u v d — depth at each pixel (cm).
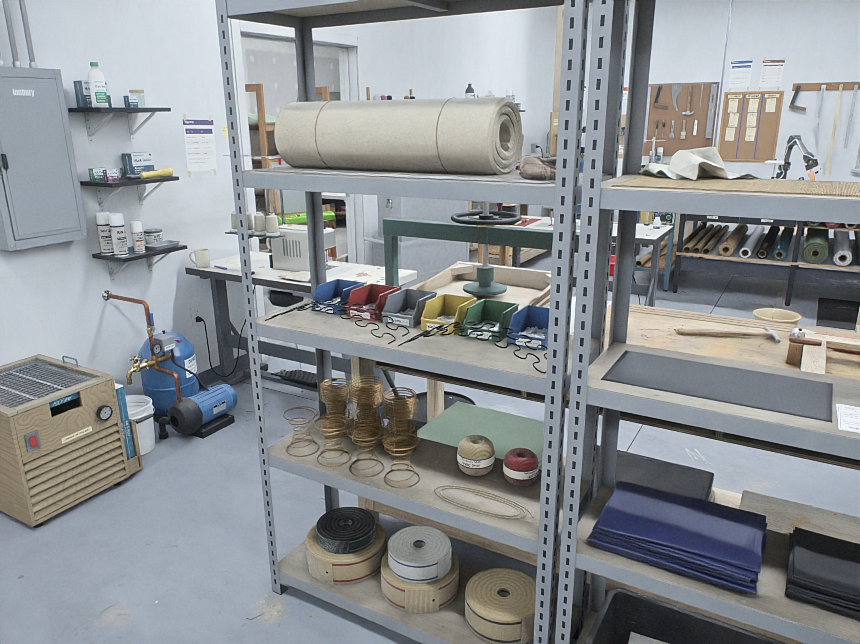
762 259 552.4
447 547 208.5
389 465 202.7
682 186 133.6
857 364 190.0
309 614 217.5
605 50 127.4
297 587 220.7
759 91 728.3
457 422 269.3
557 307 146.6
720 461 309.2
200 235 381.8
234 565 241.7
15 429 249.4
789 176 737.0
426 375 229.3
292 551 233.1
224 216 395.2
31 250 300.3
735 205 123.4
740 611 144.1
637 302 567.5
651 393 144.3
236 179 185.1
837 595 140.7
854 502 275.7
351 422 222.5
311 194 215.5
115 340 344.0
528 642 191.8
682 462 308.7
